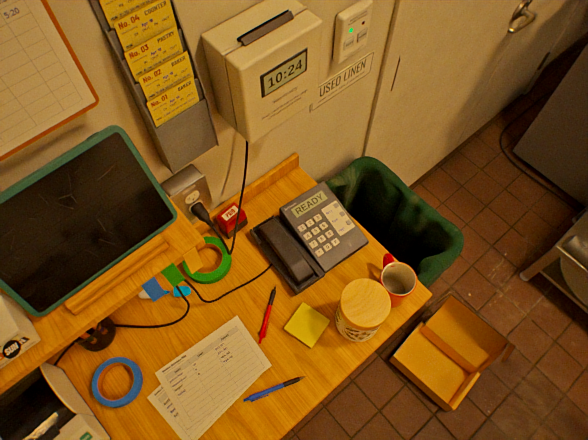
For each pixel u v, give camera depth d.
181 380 0.951
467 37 1.431
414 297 1.039
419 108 1.588
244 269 1.073
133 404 0.930
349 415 1.789
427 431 1.759
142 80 0.637
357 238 1.084
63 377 0.920
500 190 2.289
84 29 0.557
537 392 1.824
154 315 1.020
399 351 1.803
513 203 2.253
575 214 2.222
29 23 0.482
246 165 0.962
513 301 2.010
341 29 0.897
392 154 1.743
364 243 1.083
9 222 0.562
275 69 0.703
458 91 1.755
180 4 0.628
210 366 0.964
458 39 1.392
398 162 1.871
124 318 1.017
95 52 0.590
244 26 0.694
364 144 1.465
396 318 1.016
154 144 0.786
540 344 1.918
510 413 1.788
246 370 0.960
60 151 0.664
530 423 1.769
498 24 1.539
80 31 0.556
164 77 0.661
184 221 0.729
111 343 0.990
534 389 1.830
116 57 0.605
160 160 0.835
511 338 1.931
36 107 0.559
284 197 1.168
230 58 0.661
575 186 2.167
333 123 1.214
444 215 2.220
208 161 0.943
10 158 0.613
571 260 1.736
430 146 2.035
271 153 1.100
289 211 1.085
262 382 0.951
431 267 1.229
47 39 0.509
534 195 2.274
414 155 1.960
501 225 2.193
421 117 1.671
